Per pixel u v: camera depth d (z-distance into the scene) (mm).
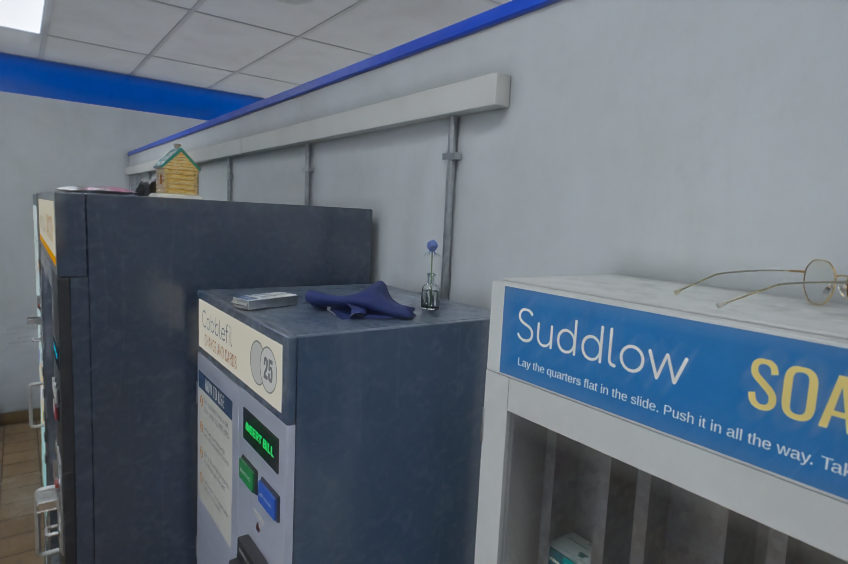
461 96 1141
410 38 3328
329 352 824
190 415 1259
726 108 758
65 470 1131
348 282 1449
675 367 539
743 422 490
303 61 3963
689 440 531
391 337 885
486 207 1151
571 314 639
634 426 580
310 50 3683
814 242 680
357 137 1578
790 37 694
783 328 482
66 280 1089
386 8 2868
